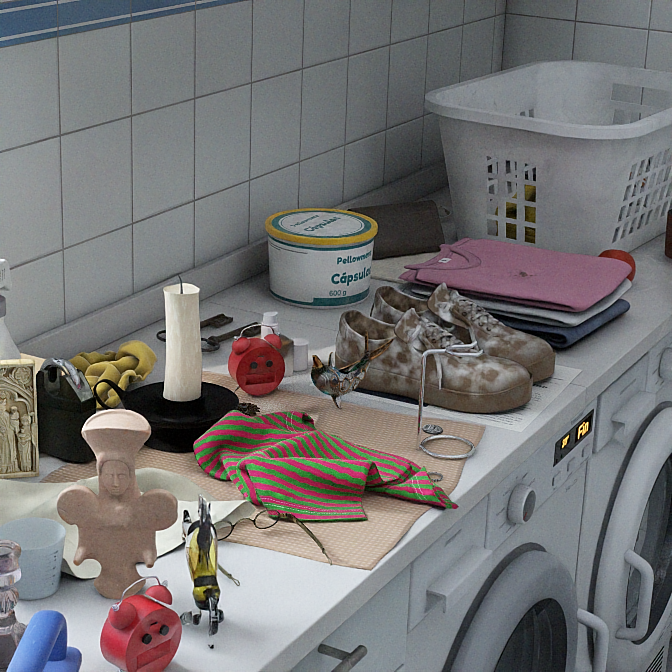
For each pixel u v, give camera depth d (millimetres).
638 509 2412
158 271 2211
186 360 1781
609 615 2424
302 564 1549
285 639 1415
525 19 3096
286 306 2289
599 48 3038
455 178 2548
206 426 1830
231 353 1949
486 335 2035
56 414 1737
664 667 2983
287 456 1703
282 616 1453
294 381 2010
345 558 1562
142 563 1539
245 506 1630
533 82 2851
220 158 2295
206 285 2301
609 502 2445
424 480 1689
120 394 1825
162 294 2203
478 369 1932
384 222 2516
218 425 1752
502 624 1951
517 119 2405
